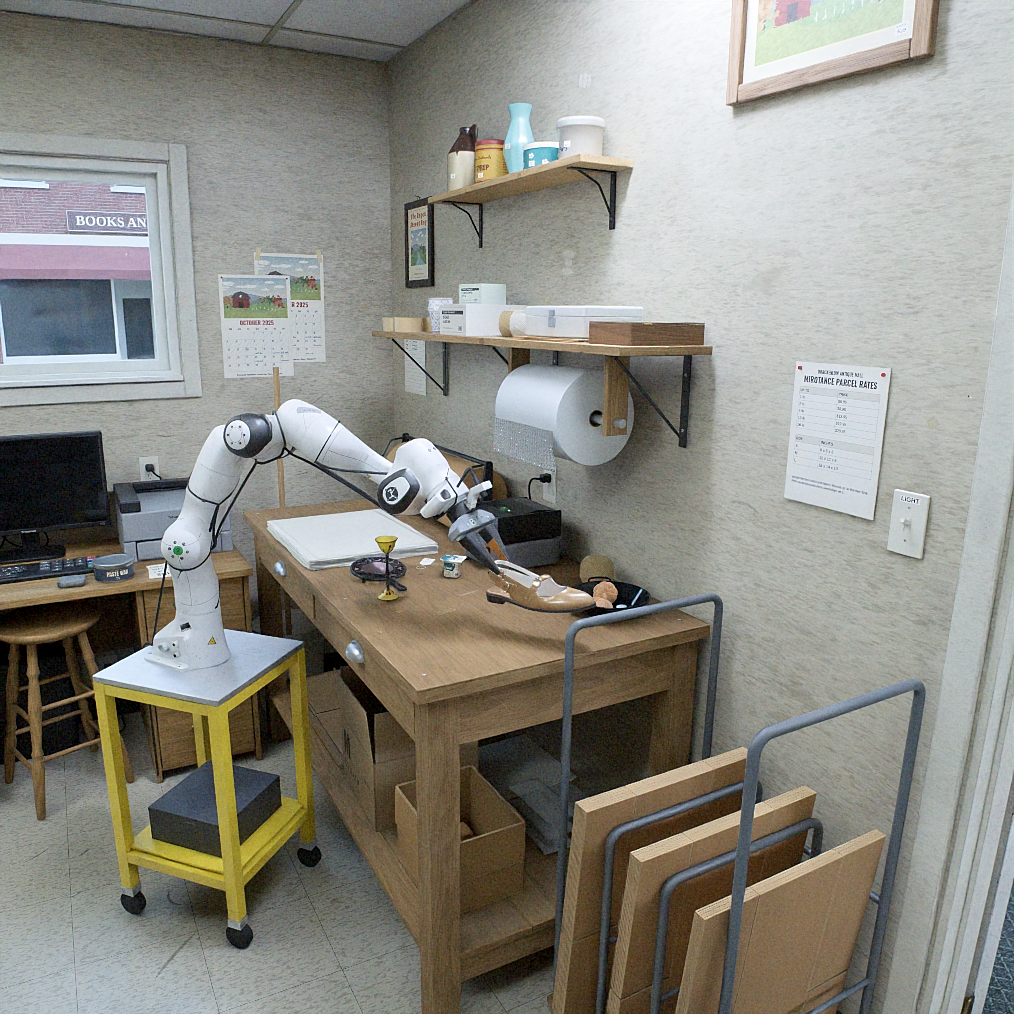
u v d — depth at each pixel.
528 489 2.454
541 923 1.882
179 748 2.811
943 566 1.379
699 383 1.868
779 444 1.677
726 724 1.908
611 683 1.831
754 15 1.589
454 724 1.638
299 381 3.353
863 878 1.490
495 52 2.499
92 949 2.049
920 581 1.422
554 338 1.926
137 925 2.140
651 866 1.430
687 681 1.933
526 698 1.724
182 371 3.127
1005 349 1.232
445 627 1.871
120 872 2.146
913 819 1.480
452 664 1.674
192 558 1.940
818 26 1.462
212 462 1.952
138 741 3.084
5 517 2.790
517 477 2.669
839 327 1.515
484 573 2.262
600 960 1.661
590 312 1.859
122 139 2.843
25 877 2.310
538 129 2.336
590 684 1.802
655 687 1.901
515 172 2.172
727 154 1.710
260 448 1.886
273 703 3.060
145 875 2.338
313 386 3.385
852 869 1.457
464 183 2.534
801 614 1.673
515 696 1.709
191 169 2.984
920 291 1.361
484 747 2.641
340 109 3.190
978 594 1.314
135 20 2.722
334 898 2.264
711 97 1.730
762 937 1.378
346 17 2.726
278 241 3.191
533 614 1.957
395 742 2.174
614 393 1.859
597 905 1.664
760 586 1.767
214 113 2.978
